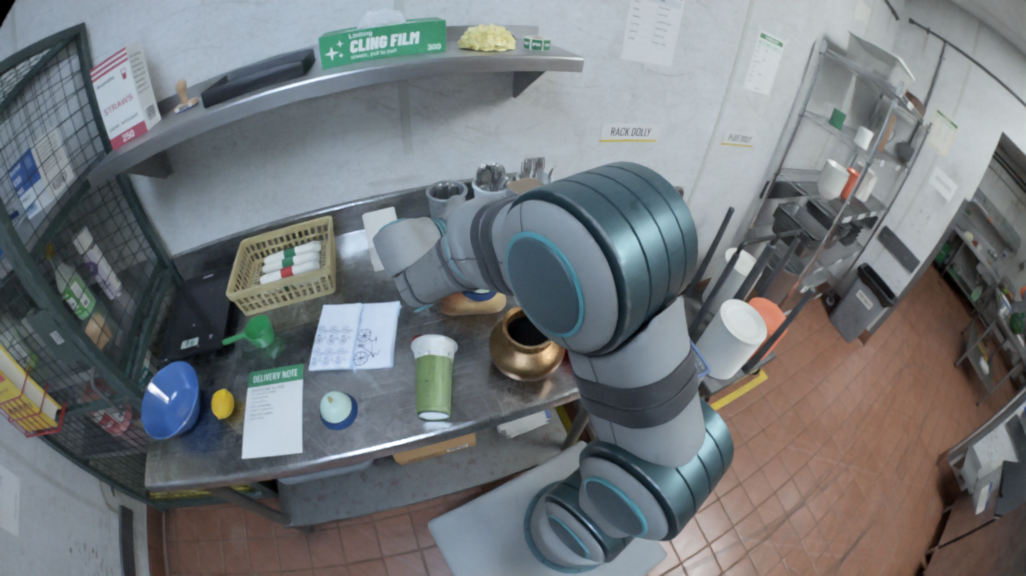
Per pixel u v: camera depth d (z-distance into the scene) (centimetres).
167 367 56.9
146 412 49.2
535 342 77.9
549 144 109.5
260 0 47.1
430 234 59.6
